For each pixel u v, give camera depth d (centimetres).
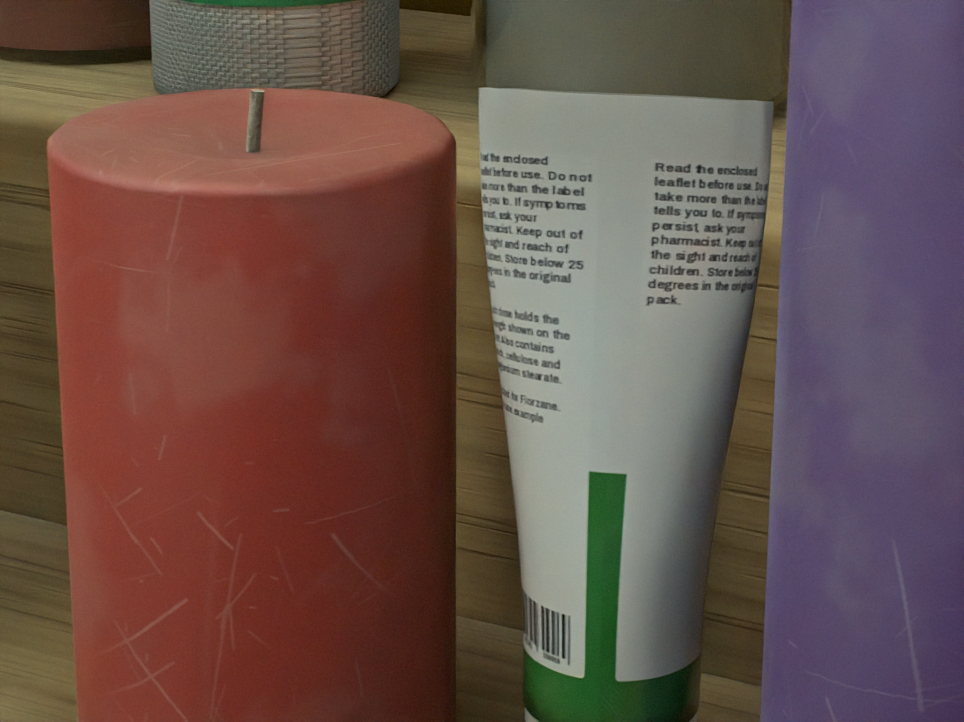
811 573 31.5
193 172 34.1
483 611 44.3
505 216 34.1
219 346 34.3
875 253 29.6
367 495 35.6
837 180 29.8
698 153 33.3
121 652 36.5
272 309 34.1
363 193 34.1
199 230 33.8
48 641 43.2
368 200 34.2
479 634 43.6
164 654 36.1
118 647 36.5
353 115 37.3
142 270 34.2
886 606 30.8
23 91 47.5
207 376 34.4
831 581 31.3
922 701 31.0
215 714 36.1
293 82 45.6
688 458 34.1
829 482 31.0
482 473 43.4
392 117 37.2
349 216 34.1
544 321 34.1
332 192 33.9
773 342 40.0
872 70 29.0
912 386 29.8
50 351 47.3
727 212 33.5
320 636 35.9
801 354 31.1
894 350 29.8
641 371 33.9
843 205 29.8
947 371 29.6
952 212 29.0
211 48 45.6
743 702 41.2
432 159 35.2
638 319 33.8
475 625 43.9
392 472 35.8
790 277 31.2
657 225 33.7
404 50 51.2
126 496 35.5
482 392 42.9
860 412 30.3
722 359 33.9
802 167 30.5
